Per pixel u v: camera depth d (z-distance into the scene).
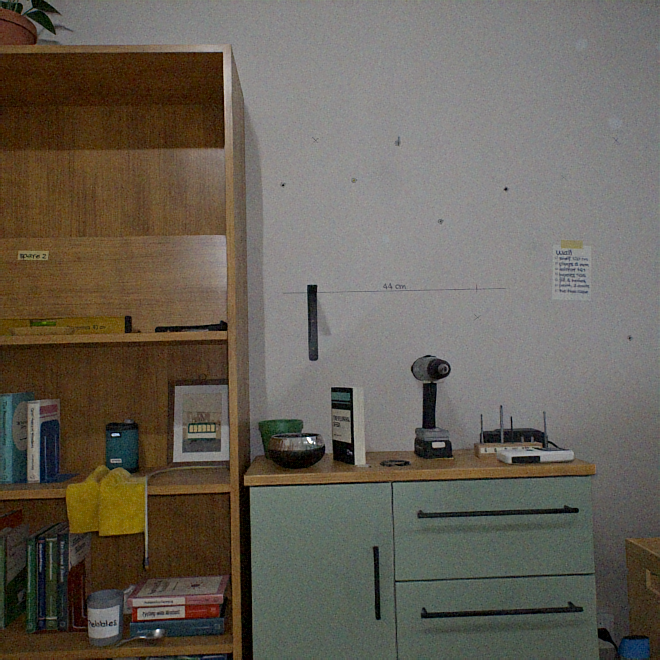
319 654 1.310
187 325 1.556
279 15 1.711
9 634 1.408
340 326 1.670
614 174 1.720
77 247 1.596
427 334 1.677
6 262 1.581
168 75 1.499
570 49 1.735
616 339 1.695
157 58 1.416
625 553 1.664
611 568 1.661
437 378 1.481
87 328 1.490
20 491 1.326
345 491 1.330
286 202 1.683
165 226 1.648
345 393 1.454
